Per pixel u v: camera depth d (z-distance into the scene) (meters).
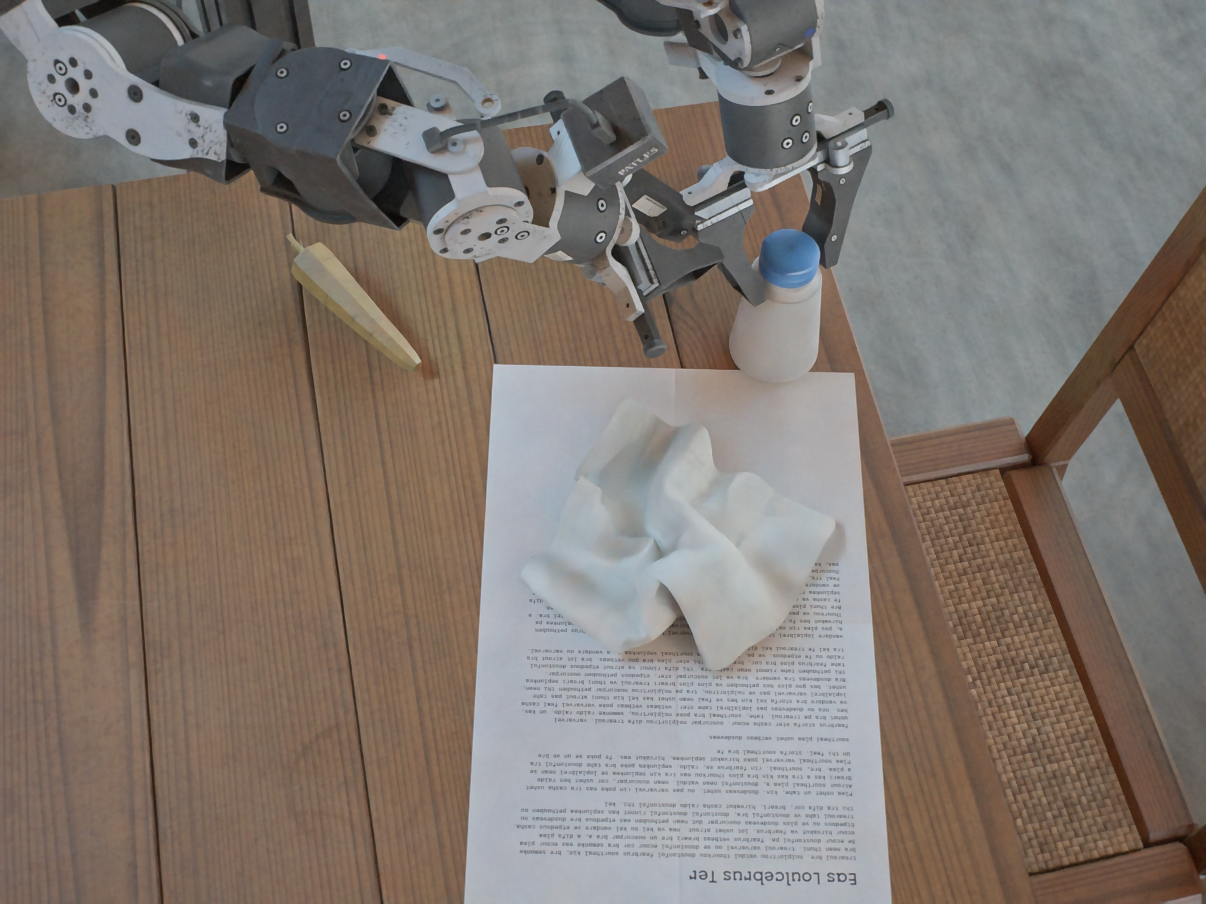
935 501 1.472
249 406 1.153
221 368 1.168
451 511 1.115
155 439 1.138
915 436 1.502
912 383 2.071
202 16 1.208
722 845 1.004
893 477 1.135
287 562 1.093
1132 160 2.260
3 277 1.203
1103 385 1.398
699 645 1.041
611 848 1.002
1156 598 1.930
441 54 2.329
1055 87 2.323
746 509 1.109
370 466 1.131
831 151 1.050
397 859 0.996
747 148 1.019
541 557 1.088
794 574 1.090
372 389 1.161
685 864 0.998
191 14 2.359
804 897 0.989
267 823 1.005
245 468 1.128
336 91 0.875
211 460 1.130
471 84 0.890
